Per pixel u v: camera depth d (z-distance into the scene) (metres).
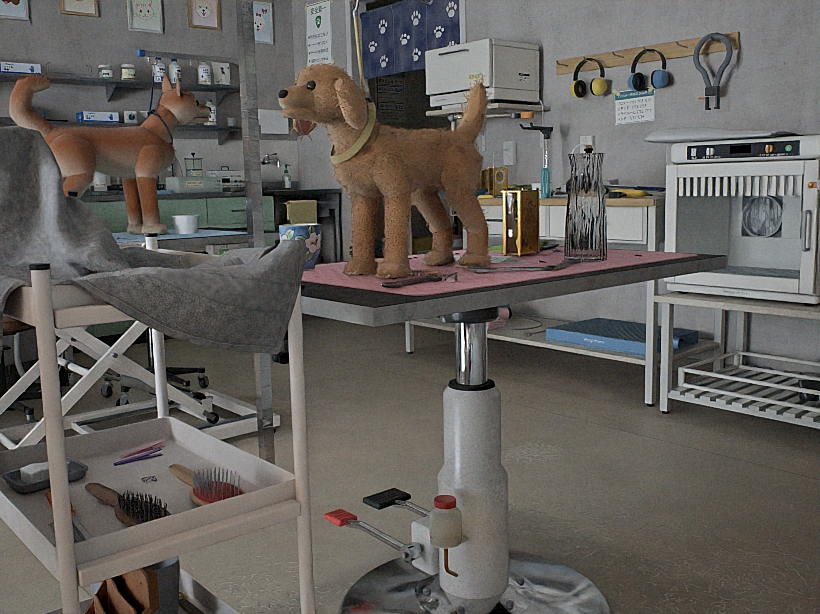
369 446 2.761
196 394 3.007
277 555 1.961
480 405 1.545
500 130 4.332
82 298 0.888
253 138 1.205
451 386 1.575
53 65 4.705
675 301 2.918
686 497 2.252
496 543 1.582
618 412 3.087
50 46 4.684
